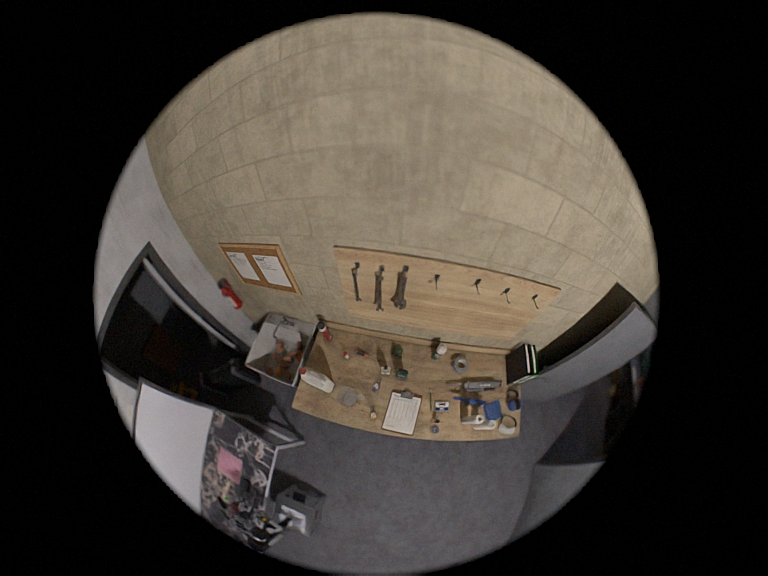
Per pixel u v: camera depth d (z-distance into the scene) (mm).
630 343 371
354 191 623
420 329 1322
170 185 581
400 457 1556
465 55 146
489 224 594
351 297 1139
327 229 790
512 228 571
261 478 836
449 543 603
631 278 358
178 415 700
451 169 481
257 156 519
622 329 389
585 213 364
